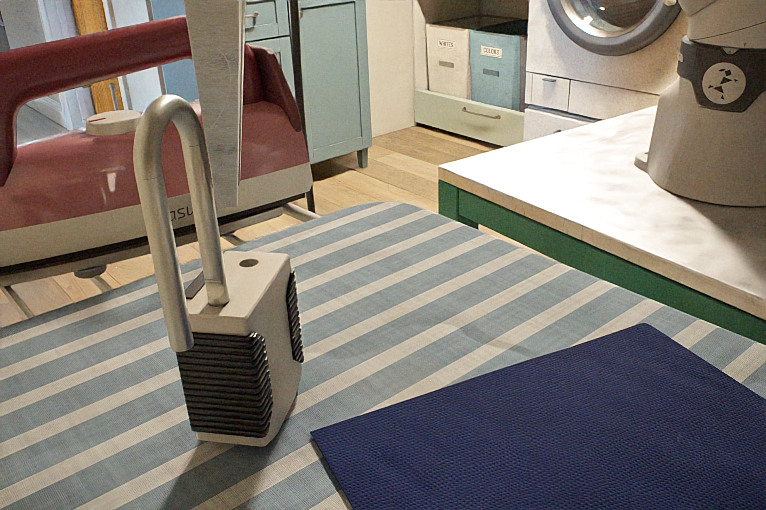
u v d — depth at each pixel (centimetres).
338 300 40.2
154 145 21.1
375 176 310.9
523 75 317.5
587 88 245.1
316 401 32.1
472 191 75.1
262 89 55.3
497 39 322.0
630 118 92.7
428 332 36.8
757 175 64.8
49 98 412.5
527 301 39.3
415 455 28.4
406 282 41.8
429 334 36.7
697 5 63.3
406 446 28.9
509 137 327.2
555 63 251.9
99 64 46.7
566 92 252.4
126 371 34.7
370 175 312.3
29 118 424.8
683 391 31.5
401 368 34.1
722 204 65.9
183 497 27.1
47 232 46.2
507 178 74.6
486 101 340.4
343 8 283.6
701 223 62.7
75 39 46.2
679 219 63.6
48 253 46.6
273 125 53.2
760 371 32.8
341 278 42.5
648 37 217.1
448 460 28.1
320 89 288.9
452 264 43.6
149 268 239.0
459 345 35.7
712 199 66.3
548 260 43.6
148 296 41.4
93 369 35.0
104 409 32.1
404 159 329.9
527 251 44.9
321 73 286.7
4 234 45.2
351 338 36.6
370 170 318.1
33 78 44.3
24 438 30.5
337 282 42.1
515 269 42.7
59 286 229.8
